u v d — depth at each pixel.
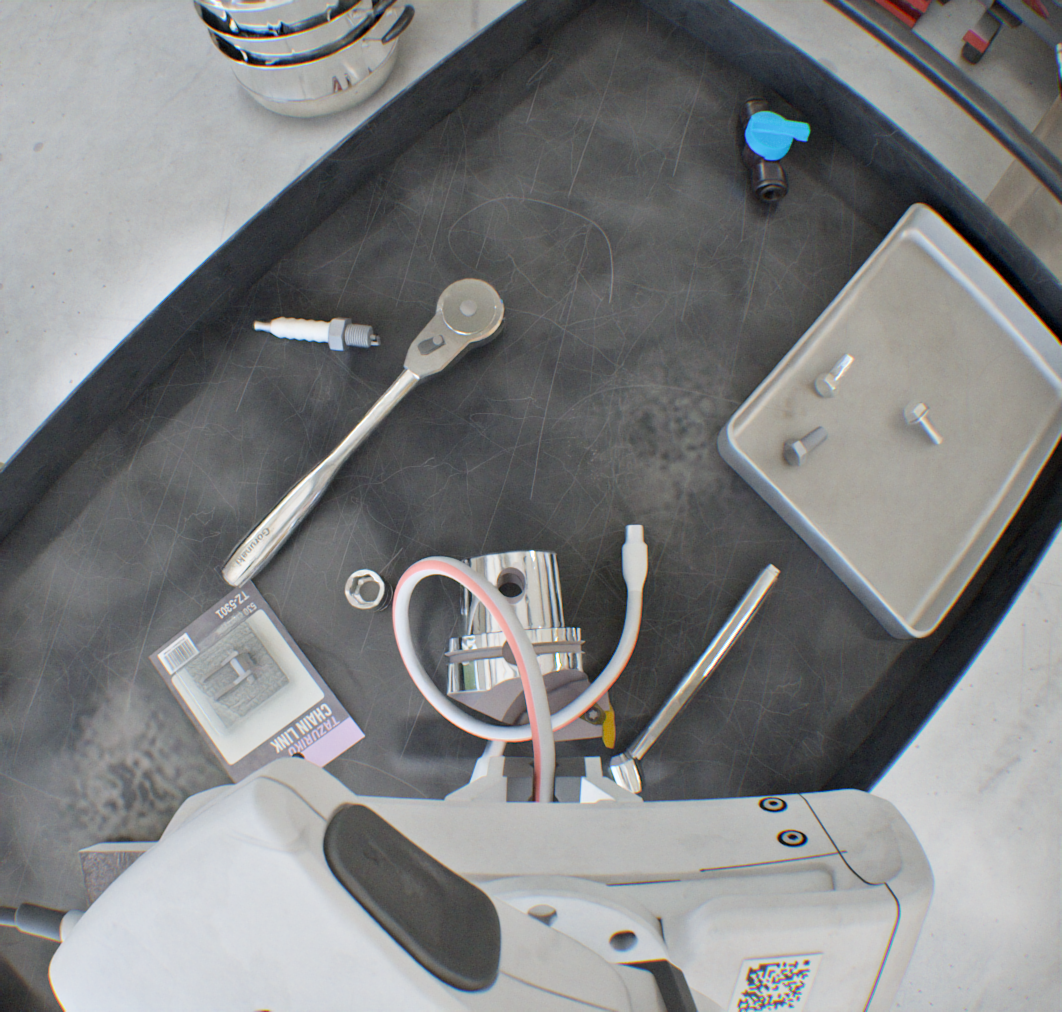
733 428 0.404
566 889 0.156
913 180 0.396
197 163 1.425
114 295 1.396
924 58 0.383
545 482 0.421
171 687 0.430
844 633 0.380
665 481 0.411
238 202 1.392
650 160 0.446
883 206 0.418
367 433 0.424
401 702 0.411
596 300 0.435
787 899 0.145
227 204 1.395
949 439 0.385
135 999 0.107
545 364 0.433
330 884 0.098
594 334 0.432
